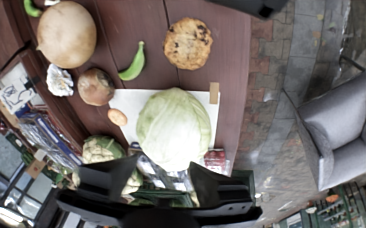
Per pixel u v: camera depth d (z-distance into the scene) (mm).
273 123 1324
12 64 268
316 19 646
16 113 368
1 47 241
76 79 346
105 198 89
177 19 213
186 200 677
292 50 850
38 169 1236
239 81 263
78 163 482
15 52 247
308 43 775
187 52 241
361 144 588
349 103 543
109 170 95
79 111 442
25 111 410
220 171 392
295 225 3290
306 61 863
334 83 874
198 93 301
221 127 351
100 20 232
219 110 318
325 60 797
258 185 2292
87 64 306
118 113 387
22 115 379
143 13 214
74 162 464
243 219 92
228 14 192
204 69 264
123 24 232
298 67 915
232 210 92
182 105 222
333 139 696
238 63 241
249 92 1171
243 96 282
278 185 2211
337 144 708
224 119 332
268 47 895
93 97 291
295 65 913
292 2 643
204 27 208
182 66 259
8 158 2793
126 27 235
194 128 219
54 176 1717
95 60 294
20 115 386
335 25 605
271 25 790
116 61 287
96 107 405
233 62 242
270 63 965
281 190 2355
